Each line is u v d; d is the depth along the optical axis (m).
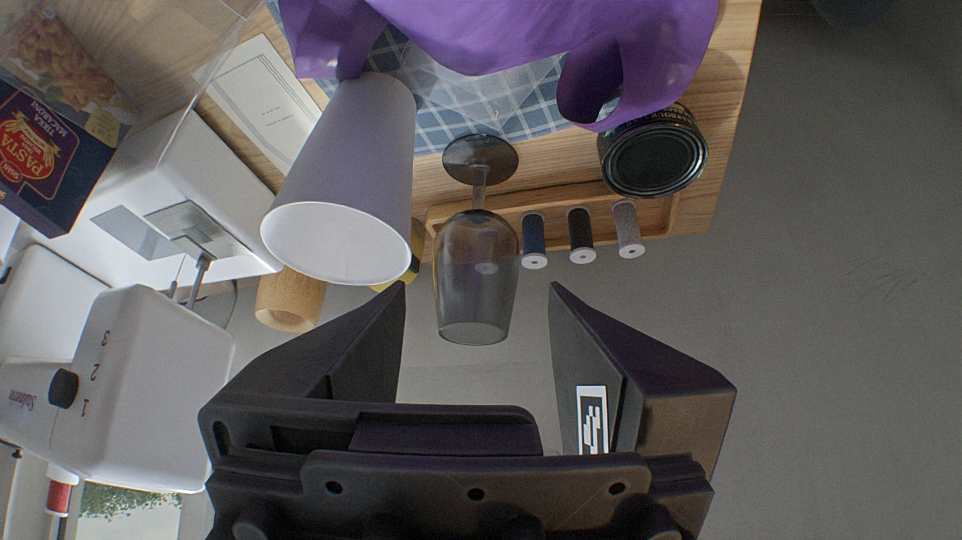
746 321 0.485
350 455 0.054
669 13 0.220
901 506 0.315
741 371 0.459
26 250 0.319
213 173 0.300
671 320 0.516
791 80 0.654
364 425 0.064
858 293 0.450
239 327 0.713
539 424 0.500
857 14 0.575
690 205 0.393
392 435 0.062
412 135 0.274
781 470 0.390
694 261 0.545
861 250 0.474
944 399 0.347
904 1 0.584
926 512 0.298
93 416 0.186
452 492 0.053
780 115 0.622
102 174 0.275
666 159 0.301
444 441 0.061
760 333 0.473
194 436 0.253
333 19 0.224
